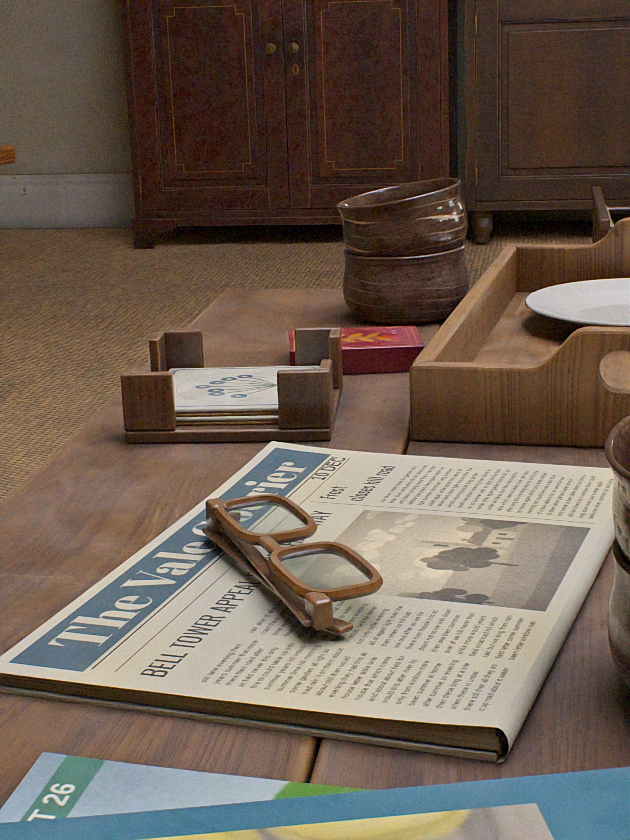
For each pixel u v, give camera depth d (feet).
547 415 2.729
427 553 2.150
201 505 2.404
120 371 9.697
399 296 3.732
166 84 14.044
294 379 2.793
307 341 3.154
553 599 1.972
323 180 14.103
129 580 2.108
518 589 2.009
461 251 3.798
